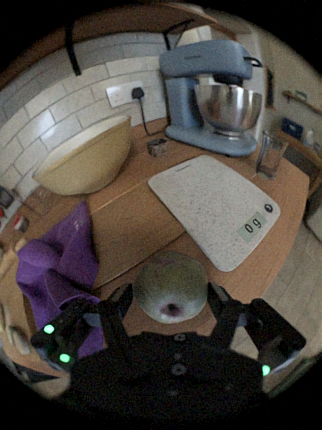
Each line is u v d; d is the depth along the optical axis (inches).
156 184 9.17
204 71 6.10
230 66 3.97
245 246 5.34
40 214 12.40
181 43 5.99
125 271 6.63
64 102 8.13
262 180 8.49
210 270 5.75
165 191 8.56
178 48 4.54
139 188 10.38
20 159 8.63
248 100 5.80
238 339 20.30
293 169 8.65
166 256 4.54
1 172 6.88
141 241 7.50
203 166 9.55
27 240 9.00
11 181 9.00
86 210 9.35
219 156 11.37
